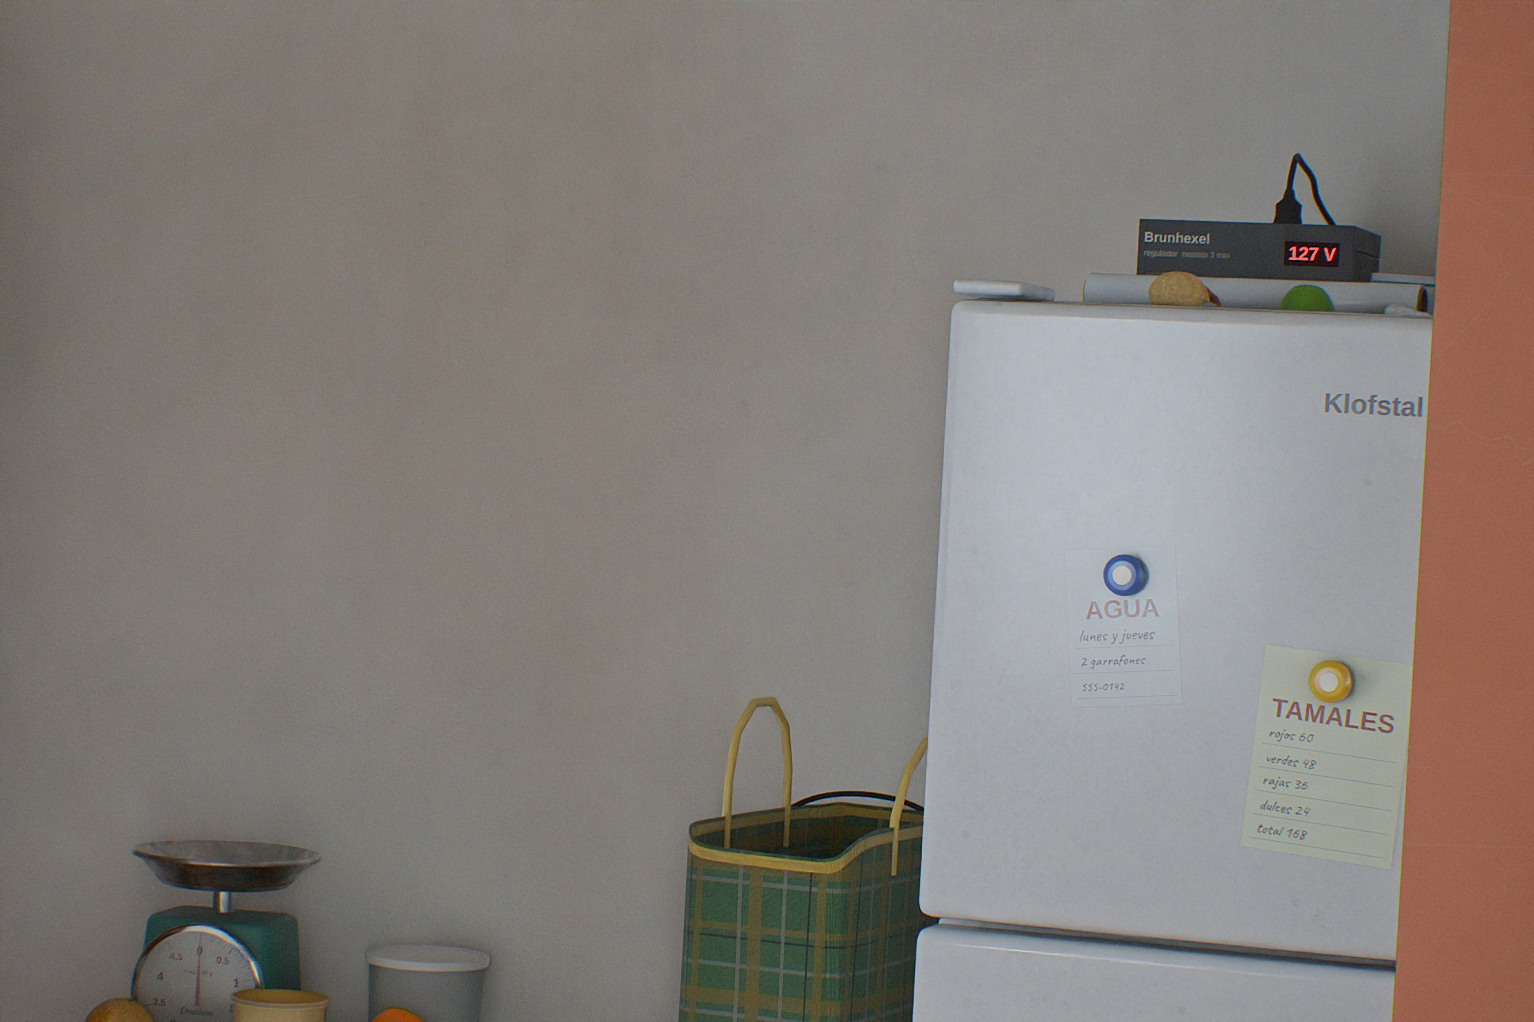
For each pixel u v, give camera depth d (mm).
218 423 4079
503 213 3966
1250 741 2958
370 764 4018
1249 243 3420
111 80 4123
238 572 4071
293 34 4048
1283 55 3688
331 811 4034
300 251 4046
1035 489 3017
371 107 4017
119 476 4119
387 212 4011
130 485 4115
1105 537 2997
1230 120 3706
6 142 4167
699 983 3388
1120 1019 2993
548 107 3949
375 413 4016
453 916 3986
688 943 3393
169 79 4099
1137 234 3737
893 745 3822
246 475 4067
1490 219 868
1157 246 3449
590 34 3933
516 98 3961
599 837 3930
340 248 4030
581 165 3936
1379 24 3656
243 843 3978
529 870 3956
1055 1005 3011
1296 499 2946
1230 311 2970
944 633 3042
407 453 4003
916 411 3814
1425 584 873
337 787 4031
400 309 4006
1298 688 2945
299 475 4046
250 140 4066
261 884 3829
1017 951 3022
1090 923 3003
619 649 3922
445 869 3989
